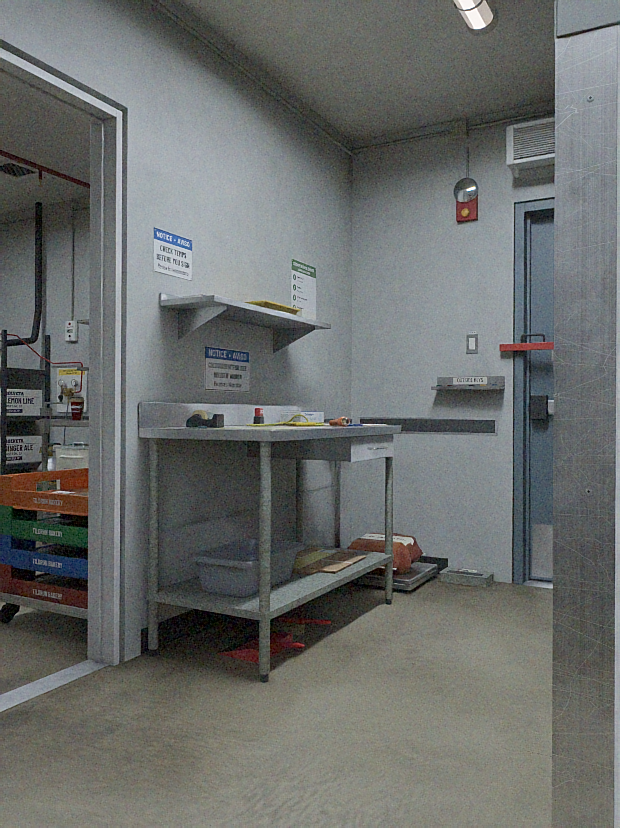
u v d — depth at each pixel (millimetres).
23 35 2254
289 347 3747
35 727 2106
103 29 2559
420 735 2067
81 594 2893
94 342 2671
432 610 3380
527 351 3962
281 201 3668
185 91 2972
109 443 2631
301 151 3853
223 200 3216
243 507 3368
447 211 4125
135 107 2707
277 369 3639
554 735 624
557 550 623
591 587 609
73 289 5653
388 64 3450
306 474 3917
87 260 5577
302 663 2656
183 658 2703
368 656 2736
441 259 4142
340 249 4283
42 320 5831
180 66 2943
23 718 2168
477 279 4036
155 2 2758
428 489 4176
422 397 4196
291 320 3249
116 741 2019
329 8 2975
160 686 2426
